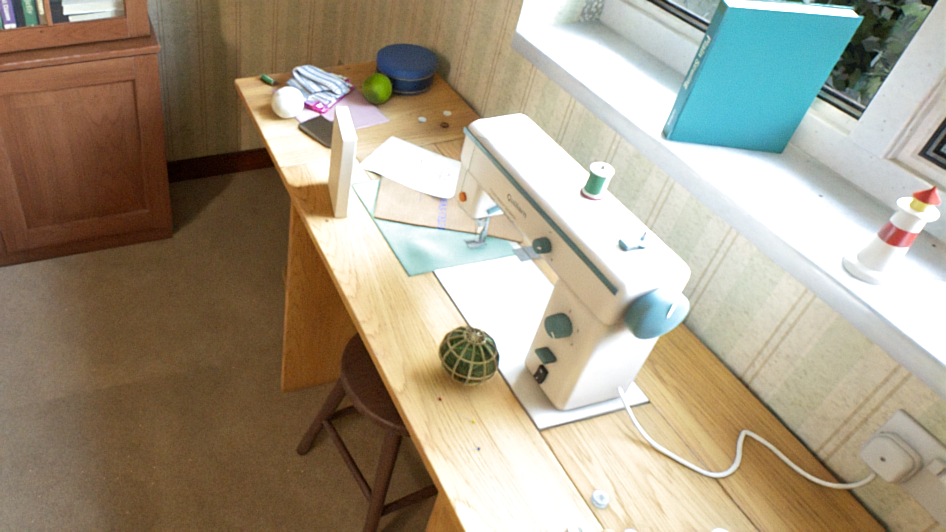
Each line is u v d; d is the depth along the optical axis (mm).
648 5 1408
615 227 922
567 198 970
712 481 934
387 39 2109
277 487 1728
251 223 2505
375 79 1644
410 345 1116
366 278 1233
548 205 966
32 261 2354
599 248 892
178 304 2204
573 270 927
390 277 1235
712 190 1068
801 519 893
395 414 1374
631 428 997
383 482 1449
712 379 1061
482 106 1661
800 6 1011
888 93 984
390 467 1430
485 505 911
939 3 909
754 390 1058
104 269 2329
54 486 1735
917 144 987
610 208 952
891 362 862
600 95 1274
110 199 2238
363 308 1178
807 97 1059
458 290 1205
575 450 971
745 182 1068
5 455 1802
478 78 1658
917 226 852
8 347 2076
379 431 1848
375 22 2173
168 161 2643
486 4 1577
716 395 1039
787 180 1071
